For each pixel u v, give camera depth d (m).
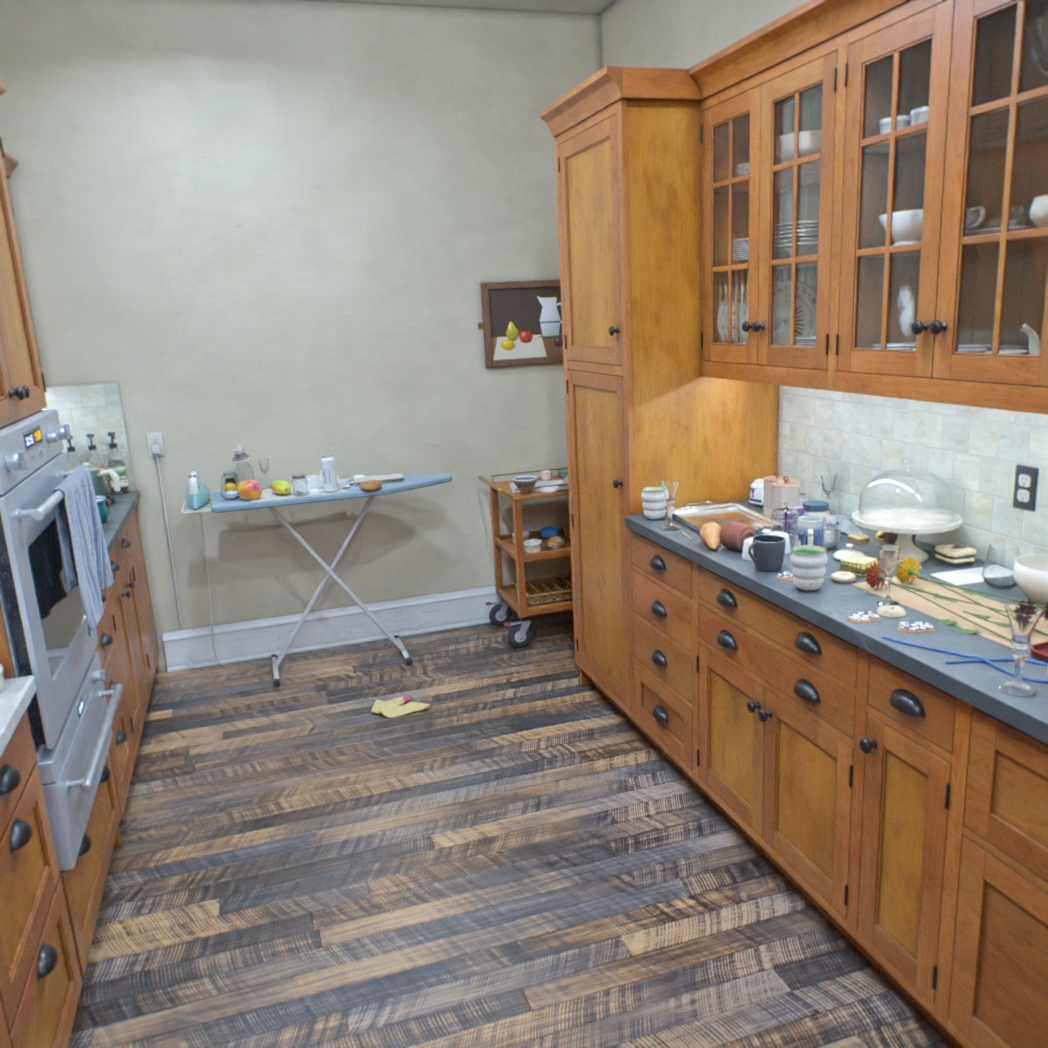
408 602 4.727
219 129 3.989
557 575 4.814
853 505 2.961
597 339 3.315
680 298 3.092
